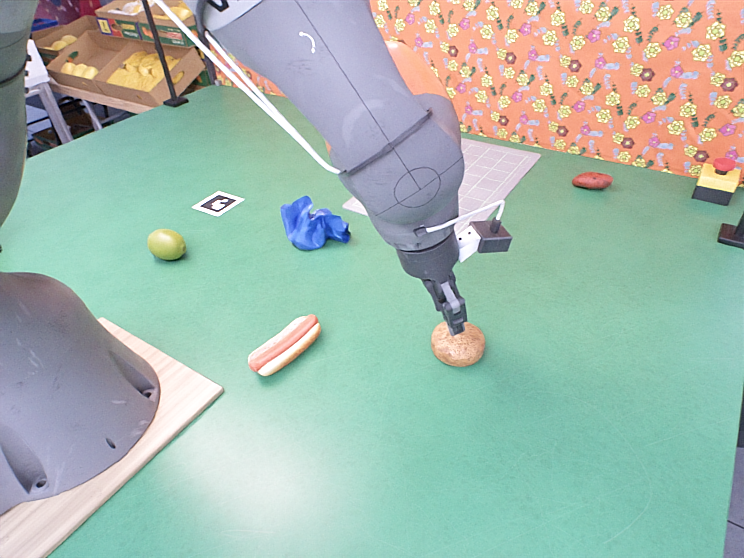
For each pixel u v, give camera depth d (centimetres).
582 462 60.9
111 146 142.3
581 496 57.6
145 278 93.6
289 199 114.0
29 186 125.3
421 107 40.2
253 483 60.8
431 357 75.1
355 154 40.8
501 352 75.3
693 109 105.6
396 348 76.9
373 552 54.0
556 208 105.7
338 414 68.0
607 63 109.6
